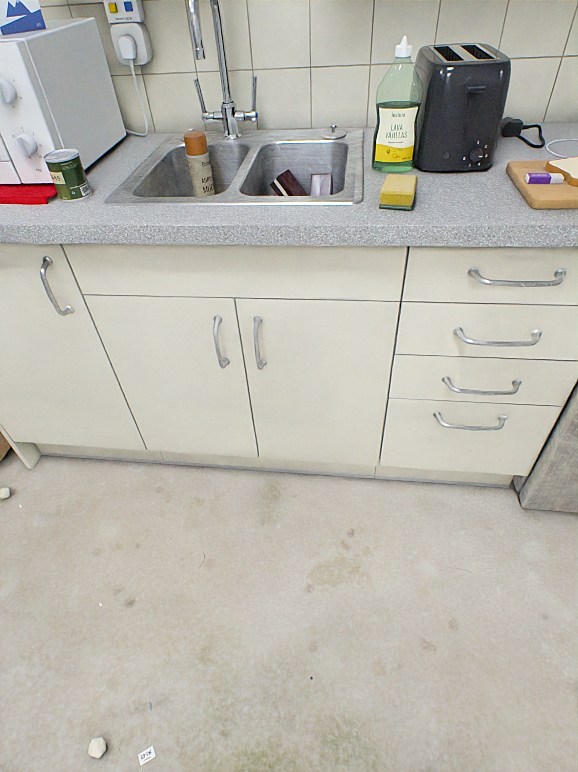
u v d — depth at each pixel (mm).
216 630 1213
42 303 1104
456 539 1356
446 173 986
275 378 1179
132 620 1243
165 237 898
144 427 1387
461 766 989
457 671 1115
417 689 1094
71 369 1251
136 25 1130
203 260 968
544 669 1108
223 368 1177
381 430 1265
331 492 1496
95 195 1009
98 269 1017
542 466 1239
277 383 1190
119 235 908
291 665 1145
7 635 1234
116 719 1084
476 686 1091
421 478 1497
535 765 983
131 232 900
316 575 1303
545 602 1217
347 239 855
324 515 1437
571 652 1131
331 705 1080
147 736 1058
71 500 1530
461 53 935
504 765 986
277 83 1213
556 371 1053
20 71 888
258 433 1340
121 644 1202
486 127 919
